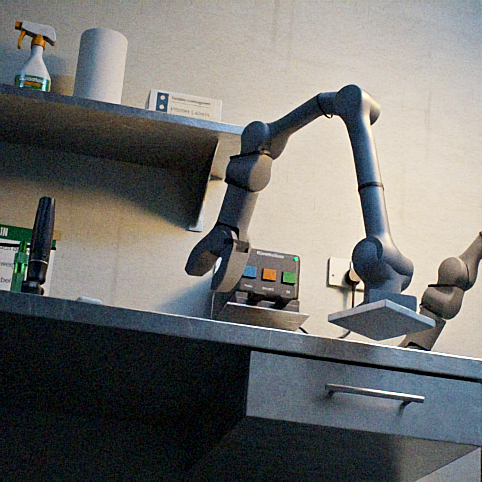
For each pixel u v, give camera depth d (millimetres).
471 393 2339
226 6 3298
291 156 3178
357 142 2386
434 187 3246
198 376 2453
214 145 2944
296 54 3295
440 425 2301
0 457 2728
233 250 2531
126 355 2360
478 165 3303
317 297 3051
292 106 3233
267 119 3201
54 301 2203
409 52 3384
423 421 2296
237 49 3257
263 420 2239
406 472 2535
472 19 3476
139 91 3142
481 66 3424
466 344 3101
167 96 2949
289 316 2851
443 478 2956
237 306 2814
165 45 3210
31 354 2394
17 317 2201
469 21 3471
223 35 3262
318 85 3276
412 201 3215
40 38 2950
